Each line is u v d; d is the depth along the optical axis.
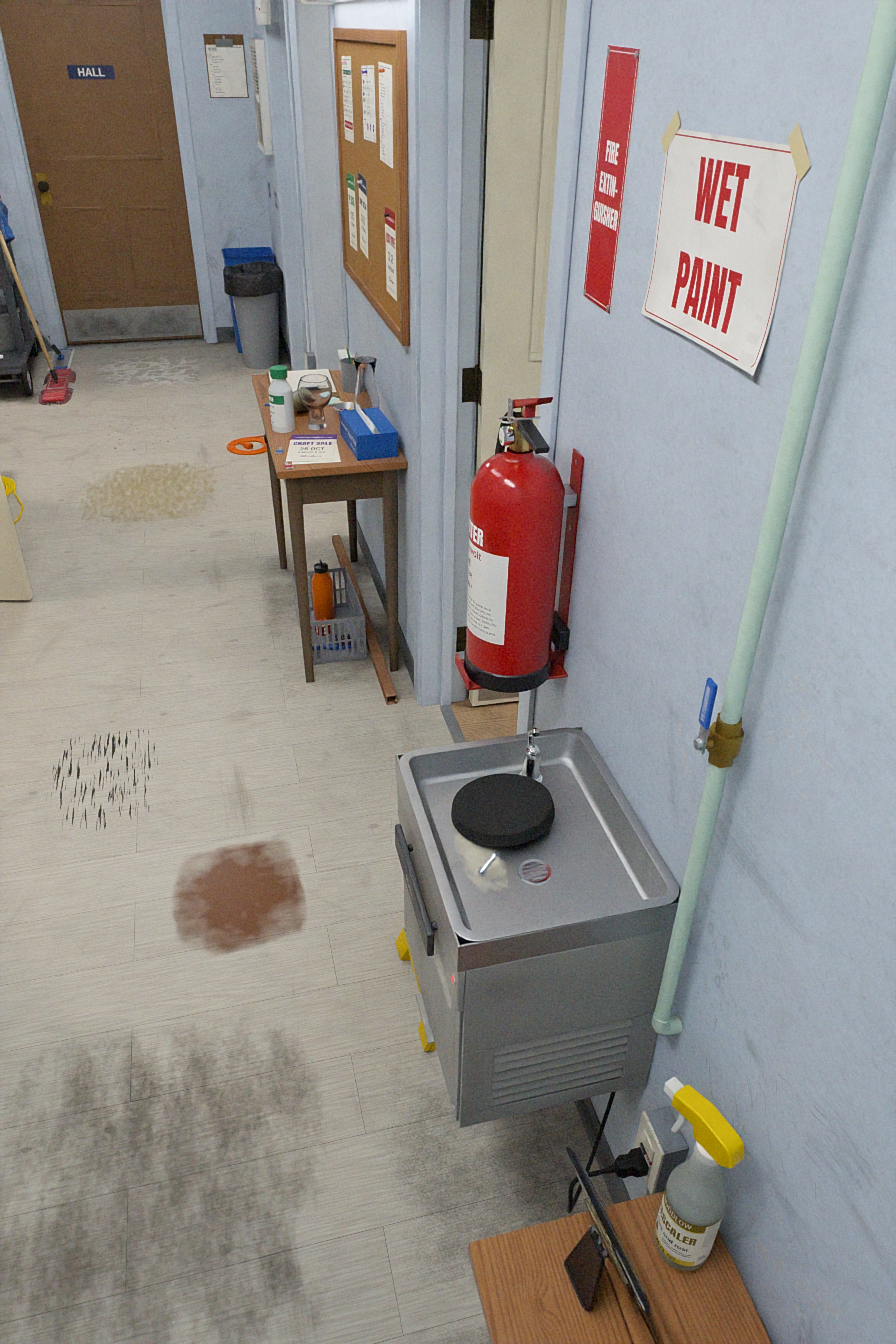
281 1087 1.946
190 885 2.398
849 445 0.836
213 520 4.157
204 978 2.166
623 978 1.338
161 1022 2.069
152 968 2.187
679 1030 1.358
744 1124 1.205
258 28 5.294
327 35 3.813
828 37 0.794
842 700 0.893
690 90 1.014
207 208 6.012
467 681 1.594
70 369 5.838
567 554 1.550
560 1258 1.264
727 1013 1.211
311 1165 1.814
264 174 5.986
